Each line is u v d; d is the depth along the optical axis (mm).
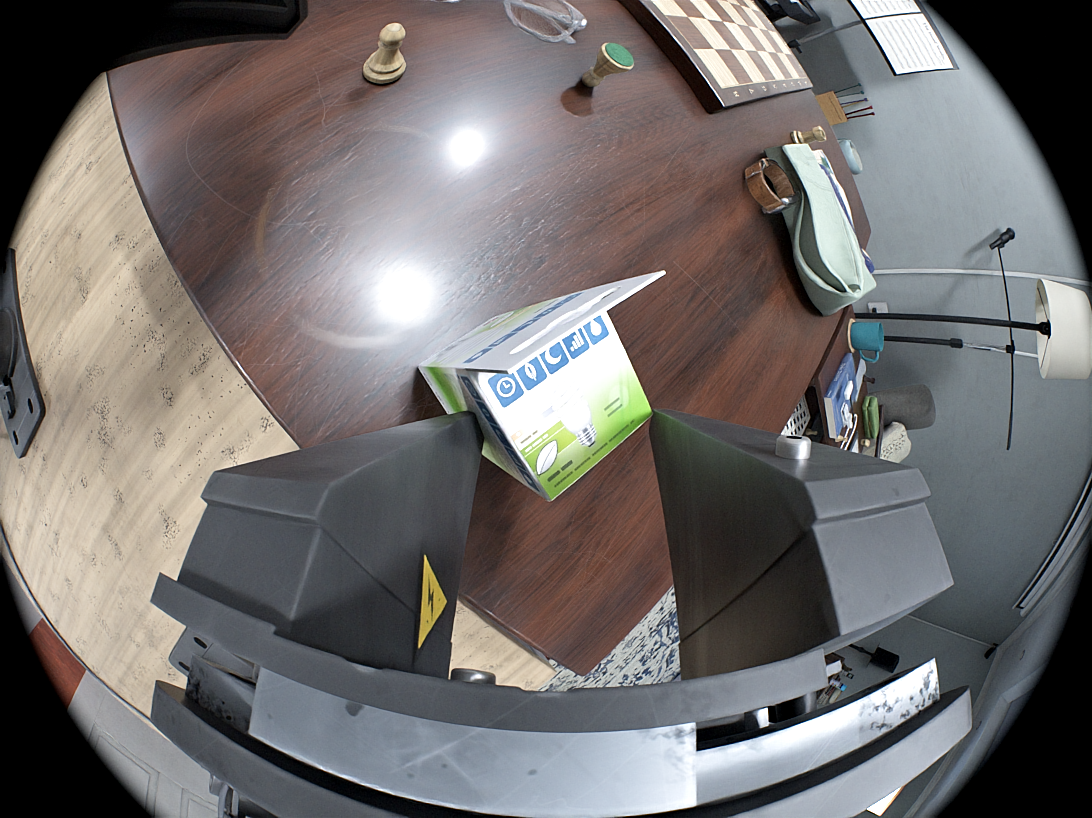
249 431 205
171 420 174
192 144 96
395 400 173
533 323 104
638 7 186
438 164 163
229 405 196
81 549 120
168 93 72
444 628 81
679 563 90
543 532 219
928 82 406
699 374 261
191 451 184
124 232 126
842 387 794
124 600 144
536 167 187
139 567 157
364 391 165
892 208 995
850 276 280
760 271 288
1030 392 677
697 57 210
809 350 345
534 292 197
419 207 164
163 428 170
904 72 395
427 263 170
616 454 235
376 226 156
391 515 59
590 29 184
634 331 230
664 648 1480
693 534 81
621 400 119
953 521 1492
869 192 1046
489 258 184
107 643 122
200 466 188
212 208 114
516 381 102
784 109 311
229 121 104
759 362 297
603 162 205
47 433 100
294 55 108
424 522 75
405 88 145
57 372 104
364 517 50
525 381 103
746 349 286
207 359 184
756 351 293
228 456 199
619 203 214
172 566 175
